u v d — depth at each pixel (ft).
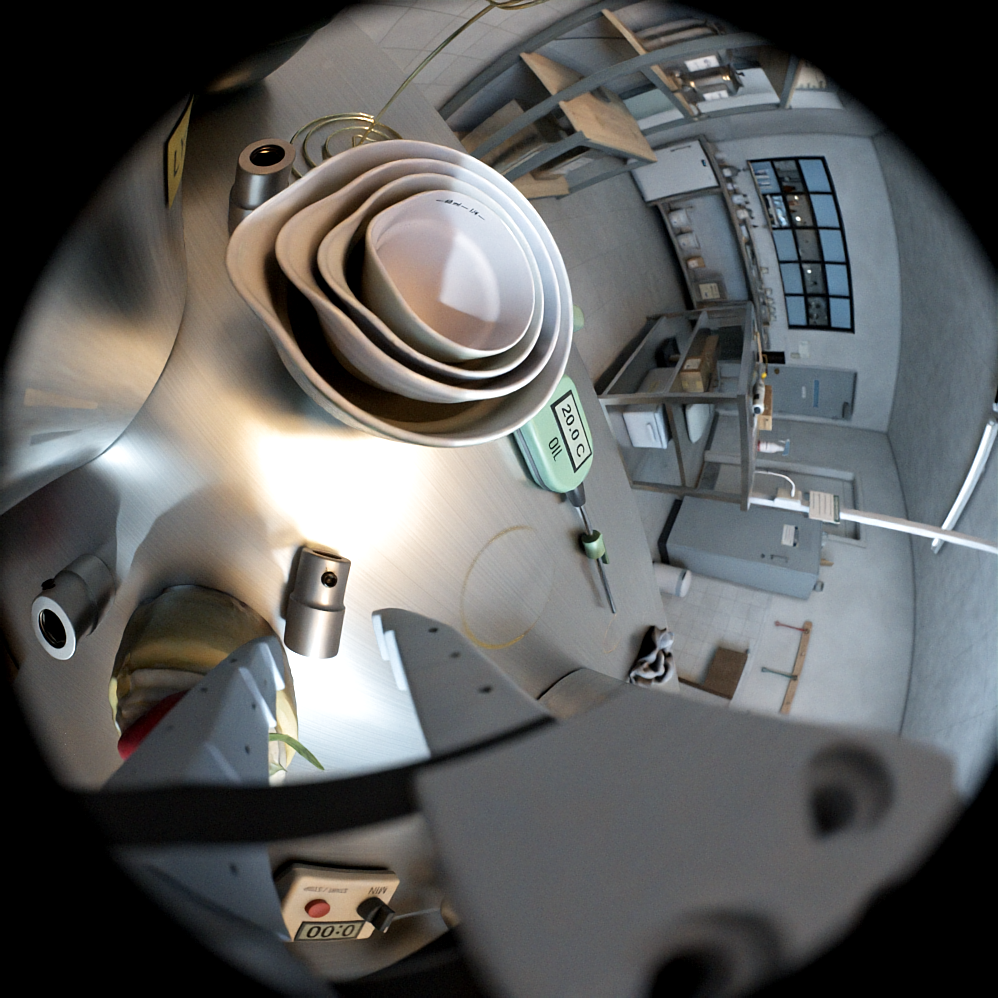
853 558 6.100
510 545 0.624
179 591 0.217
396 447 0.430
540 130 1.832
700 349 5.364
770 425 4.768
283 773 0.216
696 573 8.993
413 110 0.243
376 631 0.200
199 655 0.178
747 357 3.662
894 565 5.002
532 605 0.705
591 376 5.474
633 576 1.094
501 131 1.699
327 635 0.319
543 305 0.306
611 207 5.300
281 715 0.239
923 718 1.911
